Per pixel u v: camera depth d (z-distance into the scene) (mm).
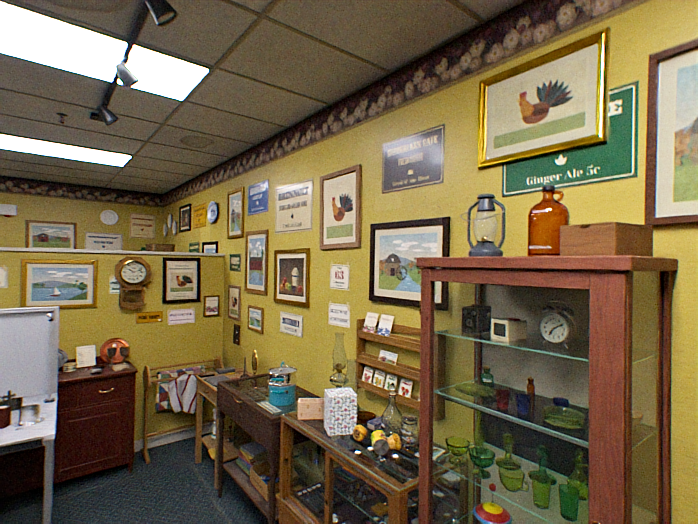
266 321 3563
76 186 5871
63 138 3699
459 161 1935
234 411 2862
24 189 5516
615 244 1135
